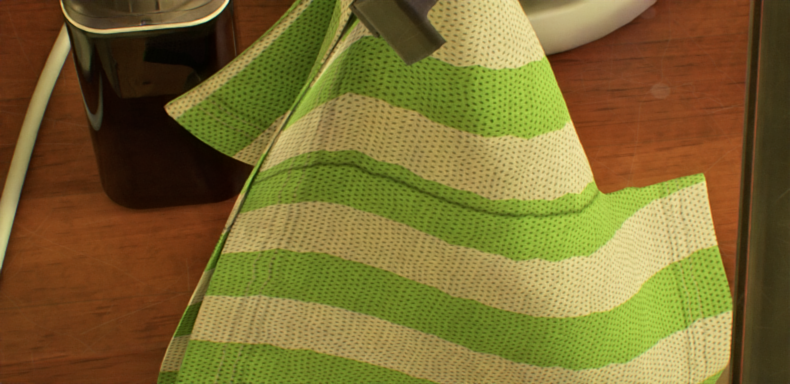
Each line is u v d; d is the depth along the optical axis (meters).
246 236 0.670
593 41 0.825
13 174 0.791
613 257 0.704
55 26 0.839
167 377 0.742
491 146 0.635
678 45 0.823
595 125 0.803
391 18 0.459
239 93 0.656
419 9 0.458
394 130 0.639
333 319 0.706
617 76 0.815
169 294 0.767
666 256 0.747
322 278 0.692
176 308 0.764
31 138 0.802
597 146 0.797
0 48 0.833
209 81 0.654
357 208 0.667
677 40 0.824
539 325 0.697
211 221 0.784
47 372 0.761
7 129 0.811
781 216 0.271
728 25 0.828
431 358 0.714
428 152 0.640
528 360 0.709
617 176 0.790
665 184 0.745
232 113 0.664
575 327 0.702
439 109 0.625
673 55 0.820
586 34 0.818
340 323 0.707
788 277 0.267
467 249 0.669
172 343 0.725
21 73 0.826
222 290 0.691
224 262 0.679
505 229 0.662
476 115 0.625
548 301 0.689
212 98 0.659
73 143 0.806
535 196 0.657
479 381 0.720
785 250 0.269
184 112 0.667
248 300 0.698
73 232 0.784
